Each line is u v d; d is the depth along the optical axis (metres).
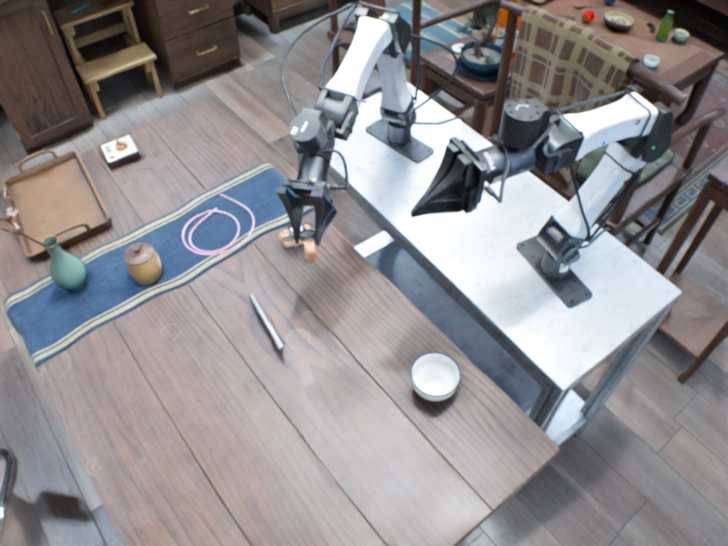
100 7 2.703
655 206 2.473
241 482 1.008
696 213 1.560
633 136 0.983
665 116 0.942
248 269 1.311
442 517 0.968
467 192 0.867
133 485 1.002
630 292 1.239
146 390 1.121
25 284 1.288
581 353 1.144
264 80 3.092
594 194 1.089
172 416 1.087
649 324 1.317
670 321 1.908
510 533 1.642
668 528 1.632
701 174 2.610
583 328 1.182
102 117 2.879
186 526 0.958
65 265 1.203
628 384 1.940
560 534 1.635
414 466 1.026
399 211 1.394
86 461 1.028
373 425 1.076
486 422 1.077
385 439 1.058
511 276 1.268
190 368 1.152
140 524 0.959
